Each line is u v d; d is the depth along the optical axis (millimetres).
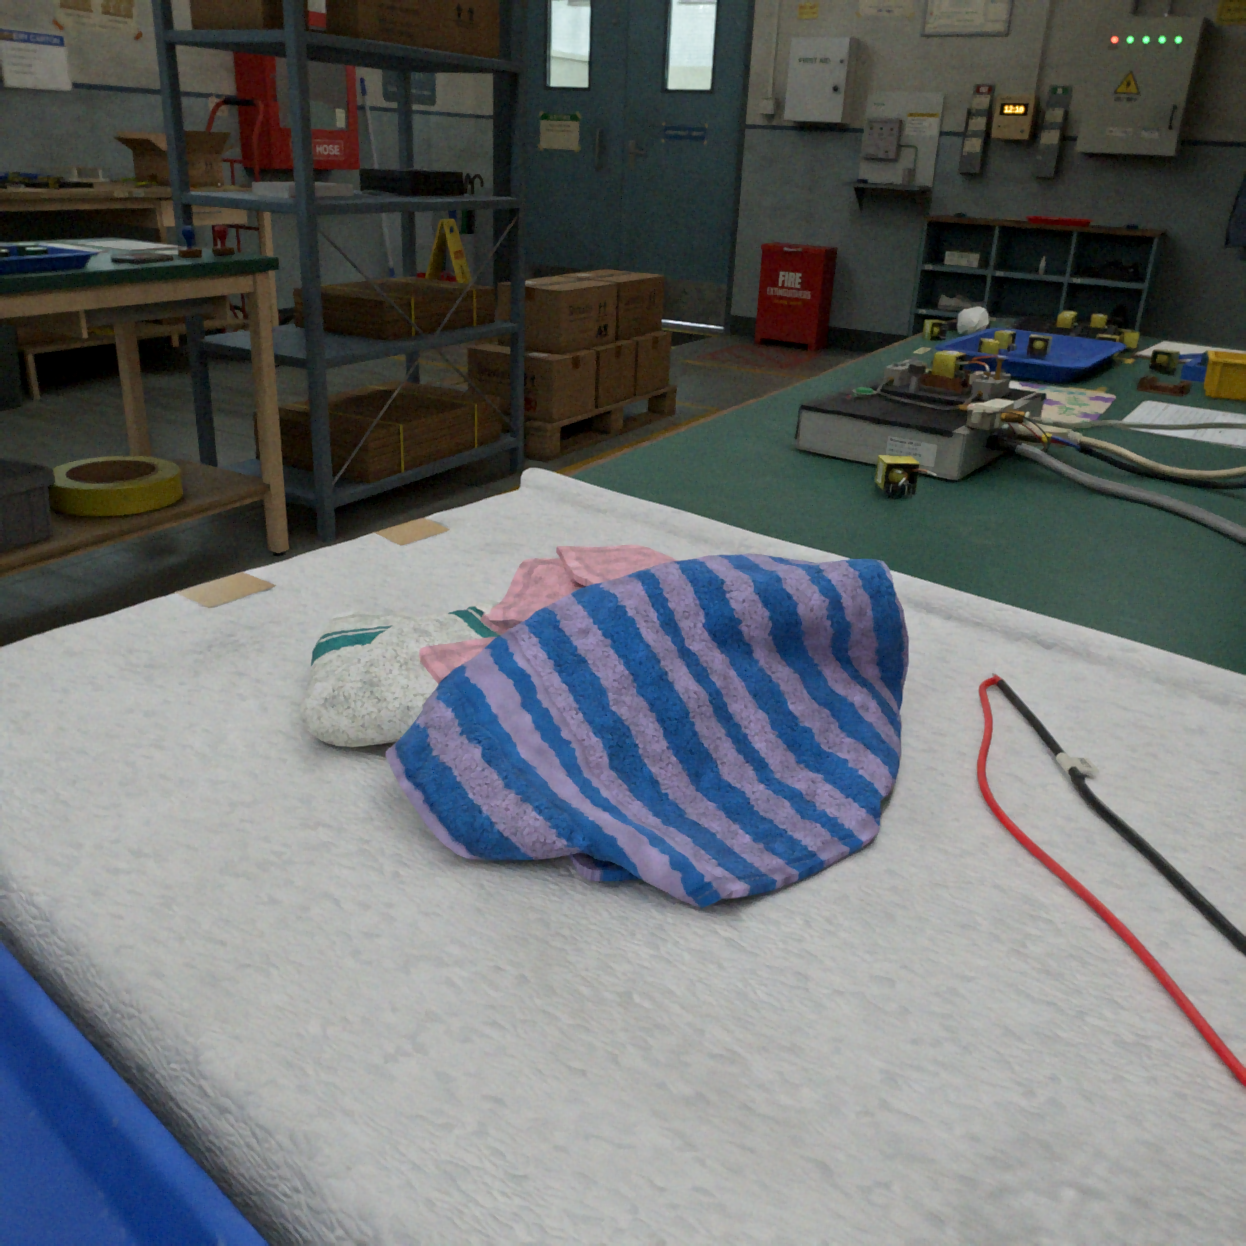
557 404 3954
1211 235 5523
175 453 3847
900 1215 294
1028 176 5841
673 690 478
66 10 4850
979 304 6000
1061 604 807
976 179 5969
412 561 736
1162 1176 310
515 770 438
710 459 1142
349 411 3397
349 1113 314
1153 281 5639
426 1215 282
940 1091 335
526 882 420
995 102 5808
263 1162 307
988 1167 310
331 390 4905
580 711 469
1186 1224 296
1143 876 442
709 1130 317
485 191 7484
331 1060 334
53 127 4919
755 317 6827
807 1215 293
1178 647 743
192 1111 329
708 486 1050
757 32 6287
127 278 2354
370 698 487
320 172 6307
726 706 487
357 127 6181
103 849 428
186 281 2518
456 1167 302
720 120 6700
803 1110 326
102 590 2691
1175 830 474
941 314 5973
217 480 2887
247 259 2617
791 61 6110
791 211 6512
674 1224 289
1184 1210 300
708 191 6876
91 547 2495
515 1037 347
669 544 789
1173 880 435
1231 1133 325
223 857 427
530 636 492
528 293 3979
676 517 808
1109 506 1048
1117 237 5712
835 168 6312
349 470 3223
